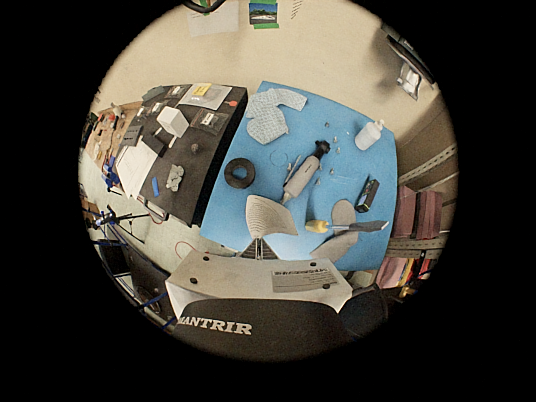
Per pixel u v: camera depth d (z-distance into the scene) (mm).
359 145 470
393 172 465
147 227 1285
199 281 84
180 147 498
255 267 120
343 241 372
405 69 184
